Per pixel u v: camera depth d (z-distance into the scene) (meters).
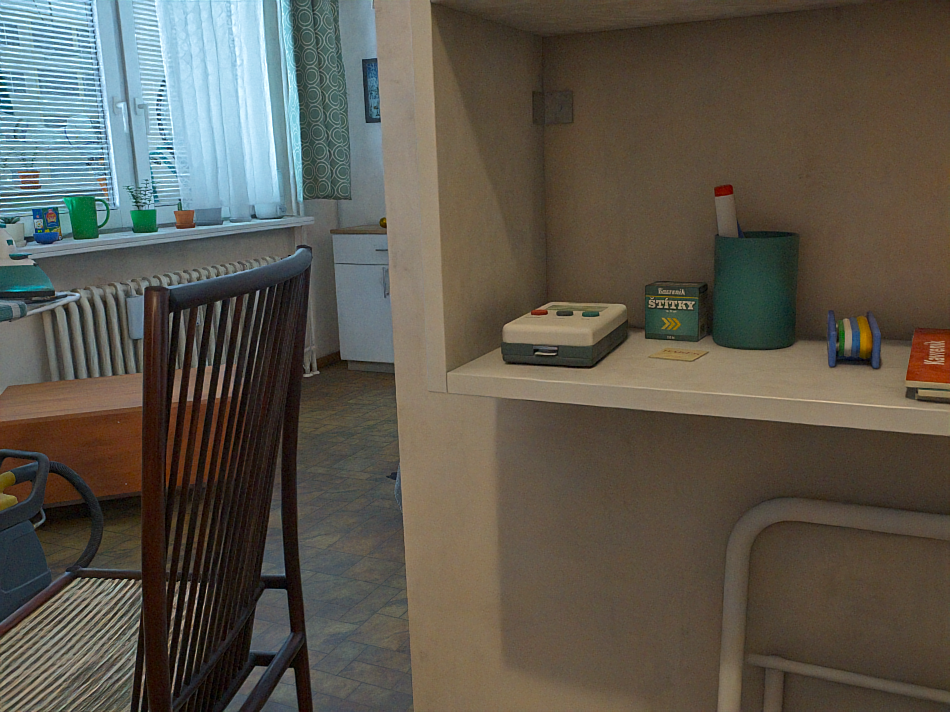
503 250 0.807
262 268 1.101
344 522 2.872
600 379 0.677
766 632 0.888
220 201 4.165
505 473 0.980
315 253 5.045
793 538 0.857
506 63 0.789
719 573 0.897
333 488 3.183
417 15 0.666
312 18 4.265
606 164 0.861
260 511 1.386
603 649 0.972
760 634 0.891
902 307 0.774
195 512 1.098
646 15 0.754
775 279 0.744
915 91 0.737
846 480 0.824
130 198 3.917
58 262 3.510
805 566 0.857
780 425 0.840
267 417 1.285
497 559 1.007
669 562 0.918
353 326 4.913
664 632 0.936
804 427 0.831
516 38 0.806
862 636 0.848
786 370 0.684
